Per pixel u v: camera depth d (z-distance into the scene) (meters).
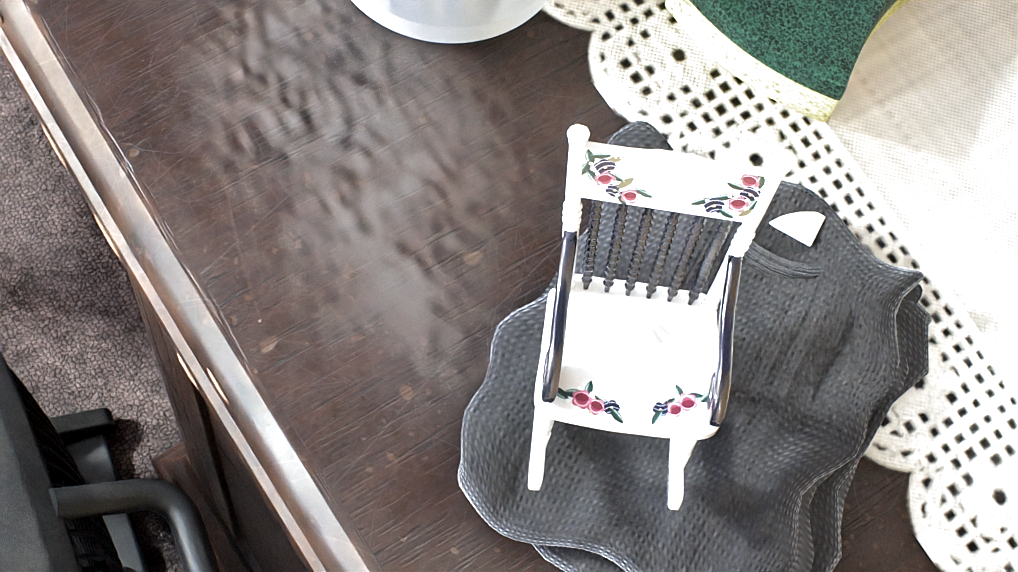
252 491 0.931
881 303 0.535
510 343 0.518
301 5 0.574
